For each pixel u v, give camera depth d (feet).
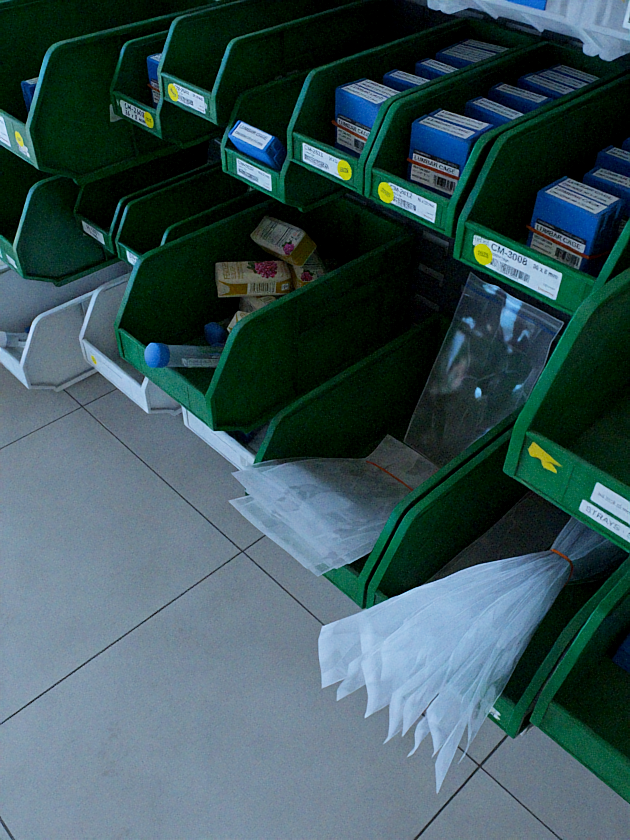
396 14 3.089
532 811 4.076
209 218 3.679
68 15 3.674
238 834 3.961
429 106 2.362
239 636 4.795
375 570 2.954
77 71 3.189
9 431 6.073
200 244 3.525
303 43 2.877
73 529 5.377
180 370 3.632
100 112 3.353
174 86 2.844
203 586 5.058
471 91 2.474
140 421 6.190
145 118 3.084
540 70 2.589
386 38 3.178
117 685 4.540
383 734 4.361
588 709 2.626
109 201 4.060
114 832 3.954
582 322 1.818
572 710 2.623
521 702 2.513
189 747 4.282
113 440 6.026
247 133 2.665
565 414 2.060
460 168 2.260
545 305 3.226
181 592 5.020
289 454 3.297
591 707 2.631
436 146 2.274
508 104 2.464
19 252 3.917
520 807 4.089
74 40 3.091
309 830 3.982
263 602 4.979
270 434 3.136
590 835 3.996
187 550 5.268
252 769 4.202
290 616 4.907
